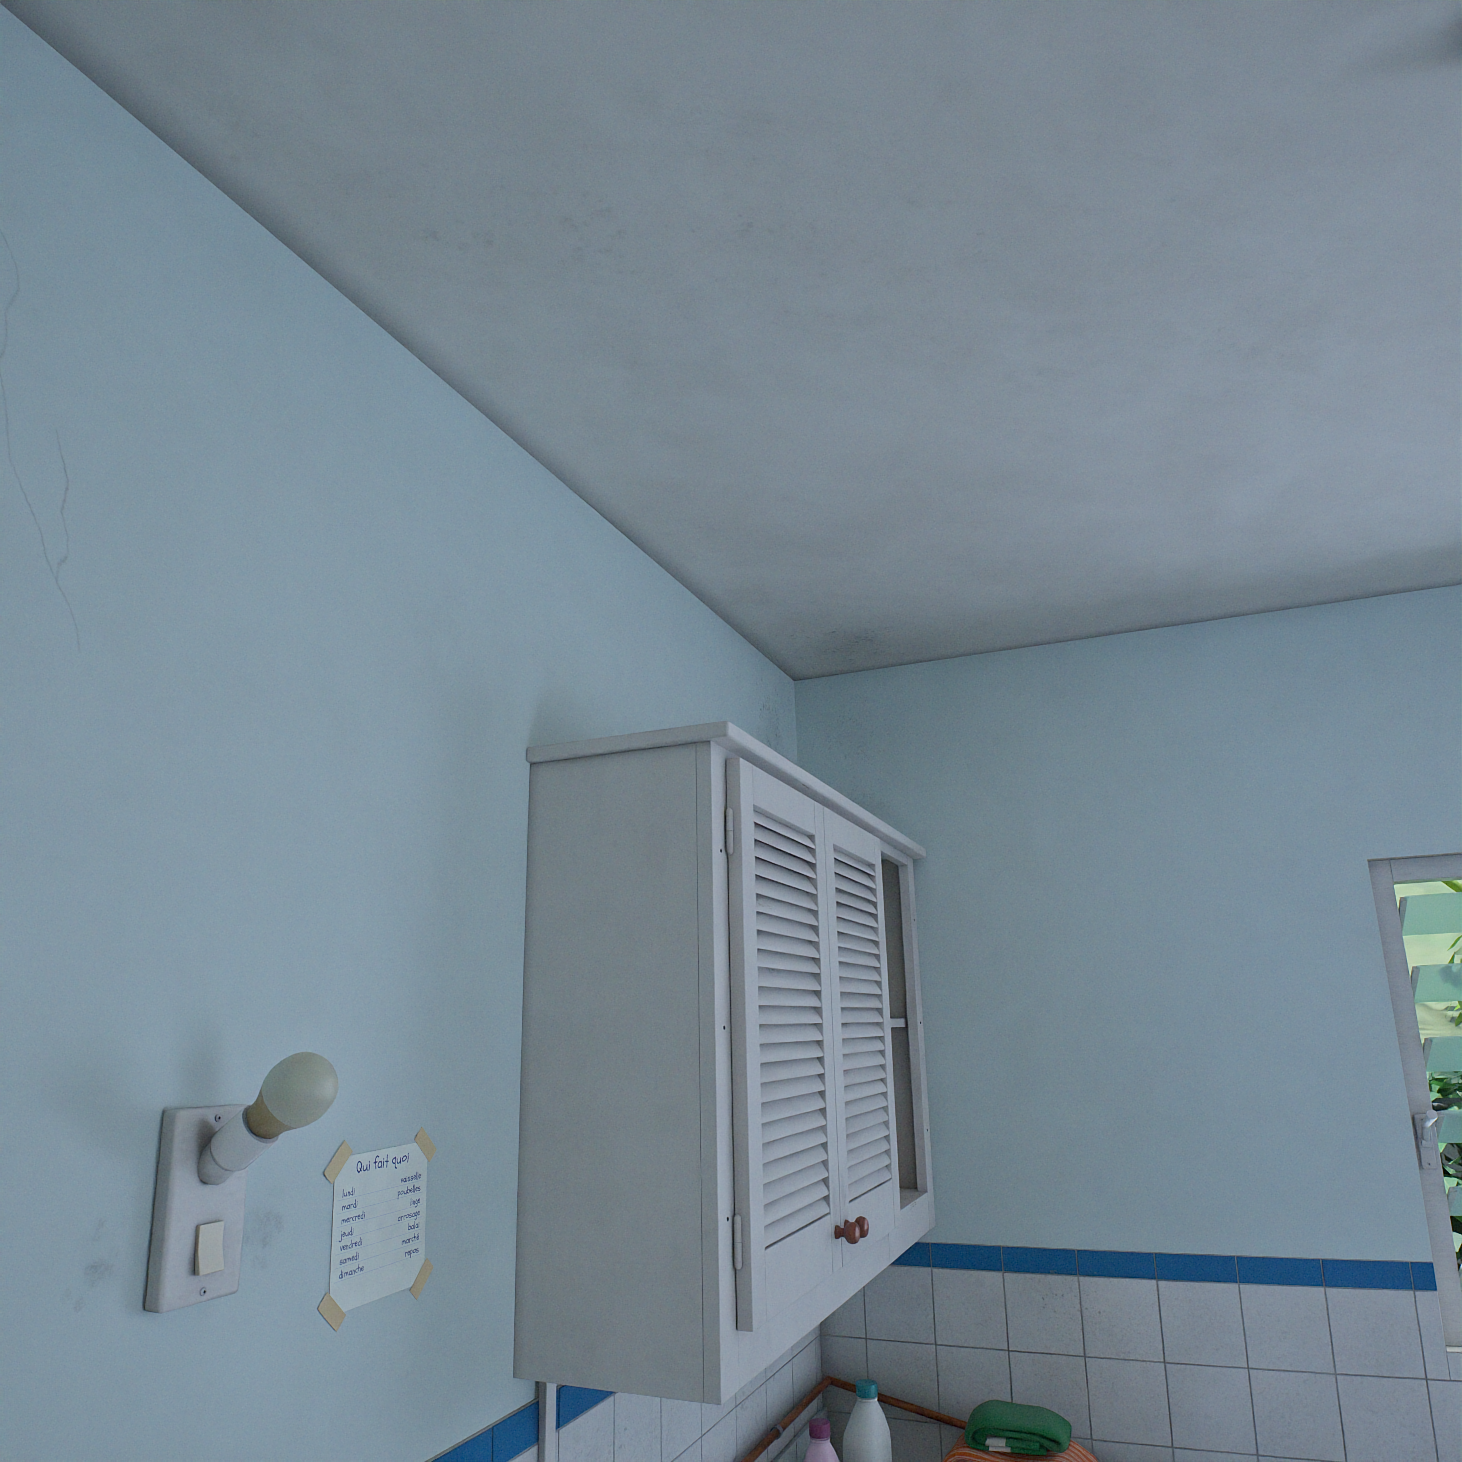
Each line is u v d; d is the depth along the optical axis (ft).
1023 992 7.464
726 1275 4.022
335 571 3.838
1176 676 7.588
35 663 2.723
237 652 3.366
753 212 3.688
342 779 3.740
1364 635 7.157
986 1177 7.252
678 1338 3.963
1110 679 7.769
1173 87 3.185
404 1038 3.866
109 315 3.056
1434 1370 5.983
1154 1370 6.547
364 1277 3.513
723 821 4.567
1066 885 7.531
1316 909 6.865
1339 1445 6.070
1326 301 4.171
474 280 4.000
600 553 5.819
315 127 3.282
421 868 4.081
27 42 2.885
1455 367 4.602
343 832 3.711
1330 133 3.351
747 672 7.766
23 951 2.597
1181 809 7.352
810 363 4.555
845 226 3.761
